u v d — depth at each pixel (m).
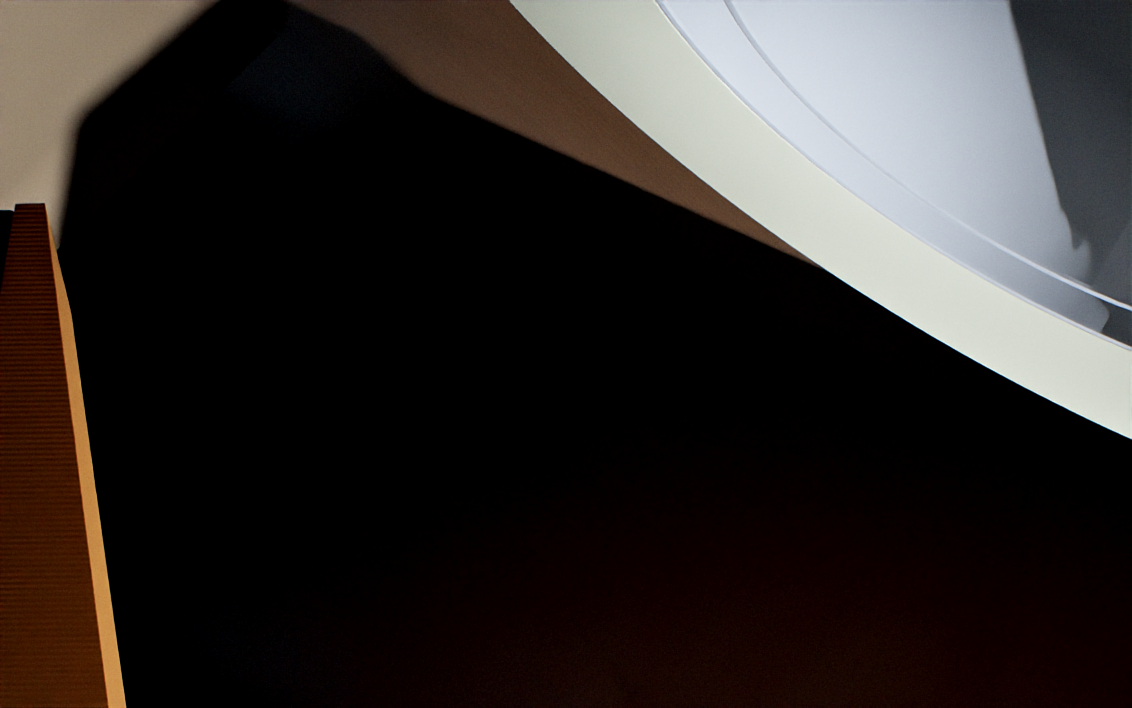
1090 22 0.108
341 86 0.208
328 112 0.217
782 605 0.198
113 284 0.309
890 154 0.106
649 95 0.113
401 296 0.245
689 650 0.202
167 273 0.312
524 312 0.233
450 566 0.223
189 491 0.251
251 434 0.249
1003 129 0.108
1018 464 0.191
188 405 0.258
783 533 0.202
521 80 0.184
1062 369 0.116
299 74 0.212
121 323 0.311
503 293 0.236
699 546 0.206
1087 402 0.118
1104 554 0.182
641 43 0.108
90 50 0.196
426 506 0.229
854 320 0.192
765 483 0.205
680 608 0.205
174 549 0.248
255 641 0.234
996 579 0.187
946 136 0.107
